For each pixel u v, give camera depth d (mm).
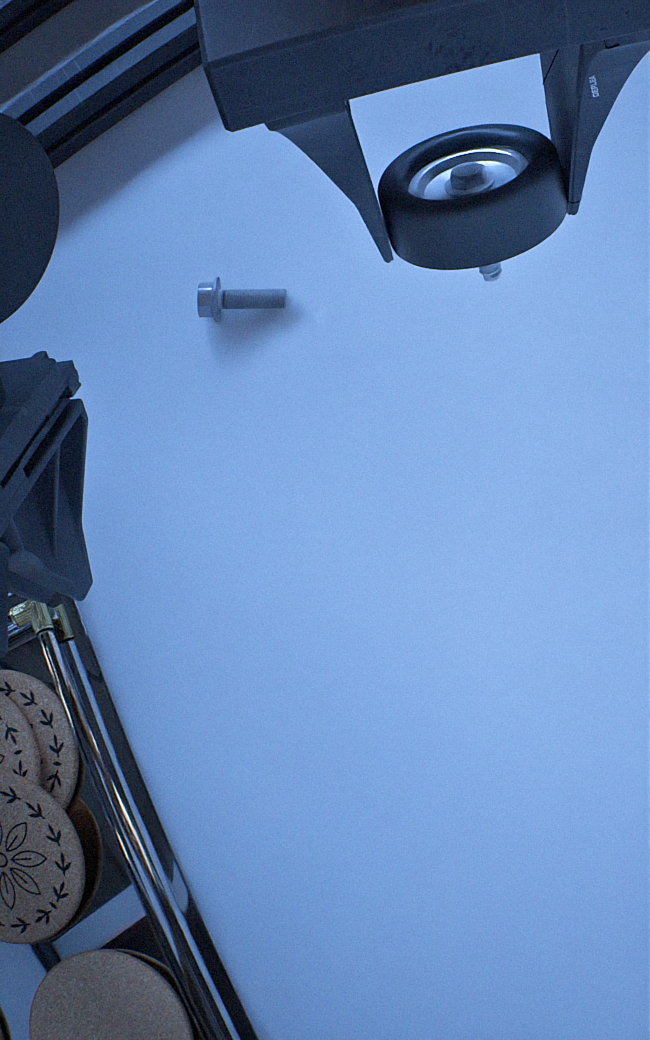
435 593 703
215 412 731
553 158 412
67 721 666
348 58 266
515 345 741
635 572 707
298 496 717
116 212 767
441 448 725
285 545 710
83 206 769
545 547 710
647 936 655
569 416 730
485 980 648
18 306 300
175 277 754
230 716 684
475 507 716
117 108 772
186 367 738
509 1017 643
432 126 781
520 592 703
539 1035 640
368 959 650
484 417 730
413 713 686
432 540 711
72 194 771
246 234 761
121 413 731
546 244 759
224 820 669
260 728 683
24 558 390
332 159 365
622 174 771
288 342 742
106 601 701
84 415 429
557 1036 640
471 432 728
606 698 688
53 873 634
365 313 747
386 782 676
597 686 690
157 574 705
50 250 303
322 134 347
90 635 695
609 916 658
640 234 760
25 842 632
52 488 419
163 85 785
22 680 671
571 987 647
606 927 656
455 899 659
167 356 740
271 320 746
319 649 695
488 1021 642
